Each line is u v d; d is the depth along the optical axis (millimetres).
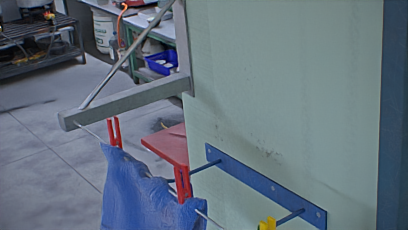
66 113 1119
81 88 5984
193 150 1328
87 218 3967
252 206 1201
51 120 5377
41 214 4057
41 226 3932
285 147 1054
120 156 980
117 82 6041
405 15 688
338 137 937
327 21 880
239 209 1246
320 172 998
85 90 5929
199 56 1190
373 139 878
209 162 1287
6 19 6671
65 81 6191
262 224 690
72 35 7112
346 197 965
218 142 1232
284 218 1036
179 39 1219
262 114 1079
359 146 906
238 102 1129
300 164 1035
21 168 4645
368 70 845
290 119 1019
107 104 1147
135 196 969
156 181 893
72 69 6487
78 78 6234
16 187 4399
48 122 5345
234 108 1146
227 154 1215
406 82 722
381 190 805
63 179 4441
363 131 889
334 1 857
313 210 1036
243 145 1160
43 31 6236
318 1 882
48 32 6405
